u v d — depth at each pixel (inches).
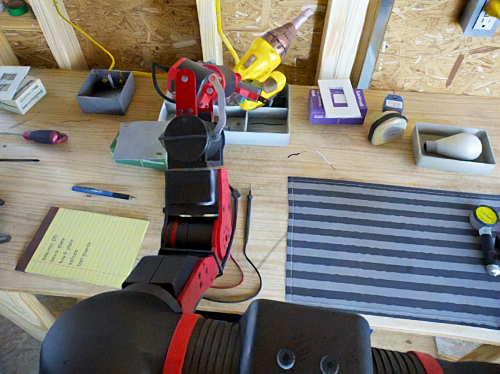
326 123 37.04
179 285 15.98
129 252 28.41
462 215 30.74
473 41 35.42
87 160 34.33
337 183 32.66
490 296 26.73
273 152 34.89
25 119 37.60
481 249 28.90
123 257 28.17
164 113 36.83
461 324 25.56
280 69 44.24
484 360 37.89
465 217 30.63
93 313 13.10
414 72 38.50
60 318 13.05
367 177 33.14
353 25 35.82
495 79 38.22
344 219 30.48
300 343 11.33
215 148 22.23
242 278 27.35
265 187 32.42
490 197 31.85
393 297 26.62
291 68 43.99
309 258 28.39
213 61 26.70
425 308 26.17
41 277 27.54
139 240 29.02
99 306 13.43
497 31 34.49
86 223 29.95
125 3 40.02
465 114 38.05
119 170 33.61
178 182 20.78
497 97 39.61
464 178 33.11
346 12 34.97
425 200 31.65
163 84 40.97
